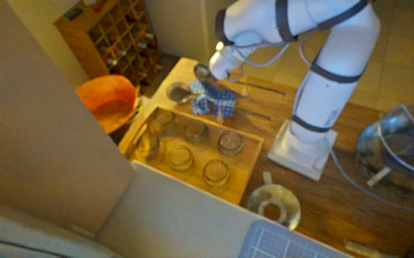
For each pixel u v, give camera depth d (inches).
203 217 20.65
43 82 12.42
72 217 17.61
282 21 19.85
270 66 89.42
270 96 39.82
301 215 29.89
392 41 88.76
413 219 28.20
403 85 78.35
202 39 83.04
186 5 75.11
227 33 22.72
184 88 42.65
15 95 11.40
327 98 18.33
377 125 31.21
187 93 42.18
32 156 13.21
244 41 23.87
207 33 81.10
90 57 66.98
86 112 15.64
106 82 54.53
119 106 55.83
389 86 78.78
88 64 70.68
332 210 29.75
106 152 18.71
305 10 18.31
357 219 28.90
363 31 17.12
